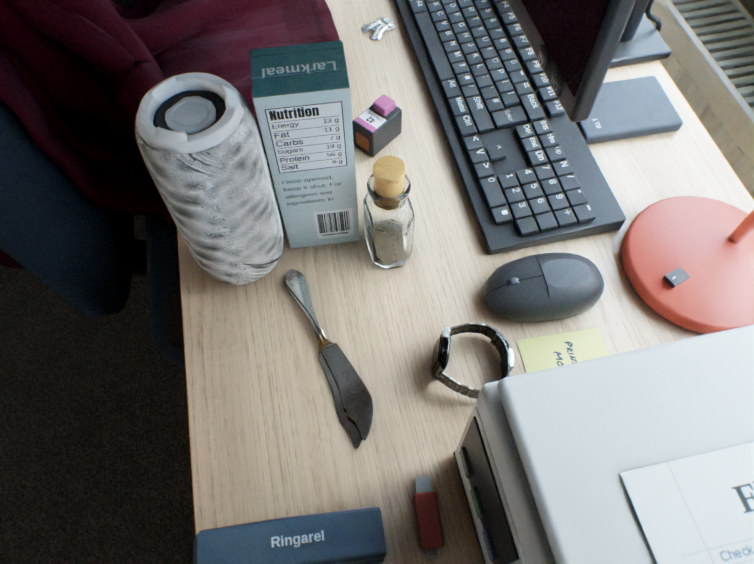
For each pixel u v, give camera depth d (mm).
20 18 544
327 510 467
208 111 426
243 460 488
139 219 1532
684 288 536
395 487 474
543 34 411
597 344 531
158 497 1187
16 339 1368
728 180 621
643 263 552
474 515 440
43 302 1416
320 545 409
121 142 683
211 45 725
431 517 455
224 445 494
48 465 1223
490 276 547
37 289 1434
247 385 520
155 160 416
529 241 573
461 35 713
